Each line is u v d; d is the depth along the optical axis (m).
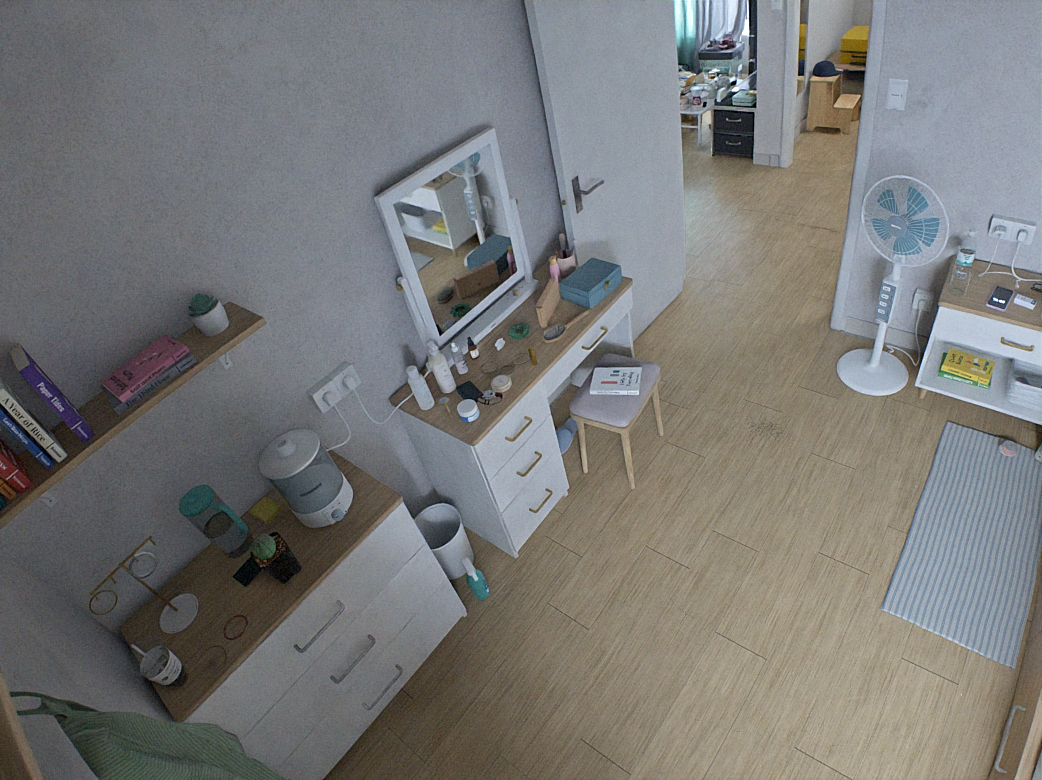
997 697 1.570
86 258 1.216
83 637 1.270
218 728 0.831
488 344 2.179
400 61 1.685
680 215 3.160
